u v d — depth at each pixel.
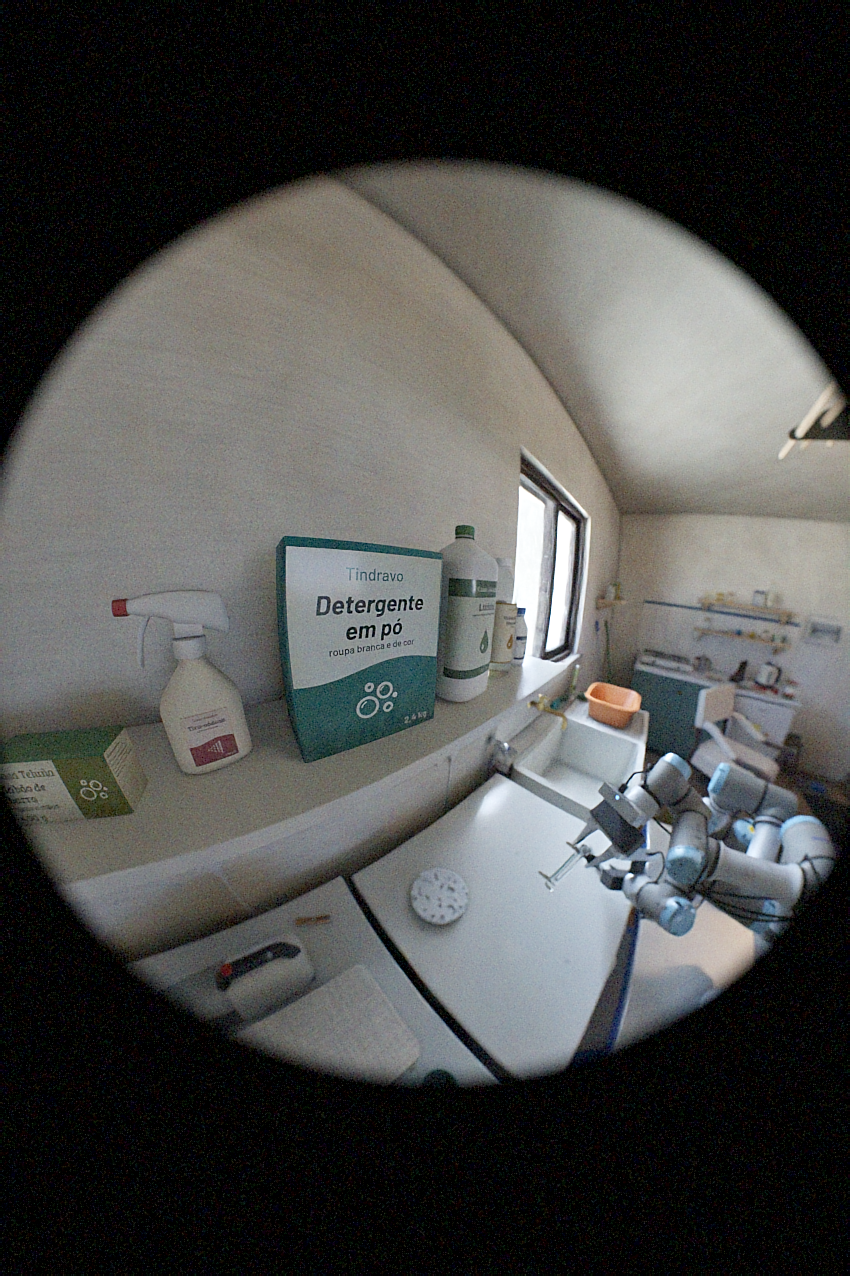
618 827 0.300
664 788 0.294
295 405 0.278
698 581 1.810
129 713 0.195
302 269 0.188
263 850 0.338
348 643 0.243
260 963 0.148
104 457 0.133
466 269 0.360
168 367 0.146
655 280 0.246
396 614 0.276
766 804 0.204
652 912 0.199
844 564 0.720
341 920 0.308
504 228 0.230
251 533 0.288
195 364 0.167
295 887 0.388
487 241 0.271
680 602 1.969
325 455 0.333
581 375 0.716
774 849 0.147
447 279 0.368
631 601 2.369
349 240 0.200
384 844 0.579
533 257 0.296
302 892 0.401
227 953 0.181
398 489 0.440
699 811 0.242
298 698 0.215
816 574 0.932
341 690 0.246
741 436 0.652
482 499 0.613
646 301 0.318
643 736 0.947
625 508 2.166
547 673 0.548
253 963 0.143
